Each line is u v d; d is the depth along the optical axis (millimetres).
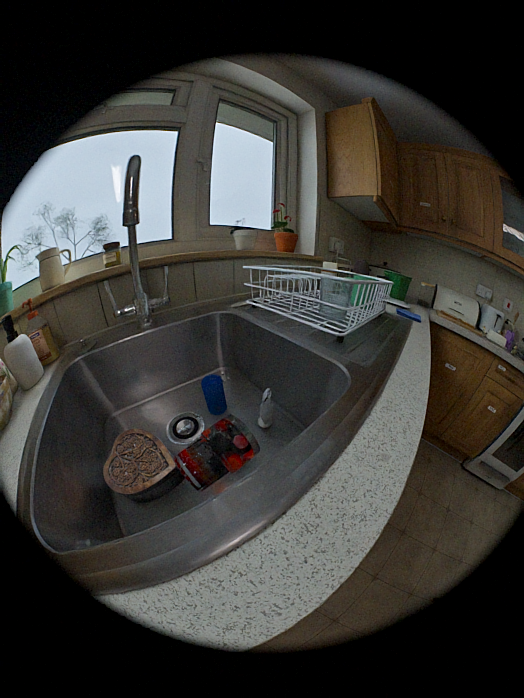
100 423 262
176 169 350
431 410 800
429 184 449
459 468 589
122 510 142
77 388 218
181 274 458
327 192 673
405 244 995
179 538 59
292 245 686
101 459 194
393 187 556
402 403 168
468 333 510
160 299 359
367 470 107
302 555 57
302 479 104
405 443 122
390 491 86
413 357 264
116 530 101
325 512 83
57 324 237
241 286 623
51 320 219
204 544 59
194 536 63
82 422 192
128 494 144
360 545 56
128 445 215
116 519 120
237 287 613
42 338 171
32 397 110
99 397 278
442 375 710
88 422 214
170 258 392
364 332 364
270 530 74
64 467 91
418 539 331
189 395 406
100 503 115
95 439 211
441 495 497
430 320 682
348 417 155
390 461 110
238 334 441
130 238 245
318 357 269
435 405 772
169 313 435
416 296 1100
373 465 110
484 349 456
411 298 1065
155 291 425
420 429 132
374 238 1185
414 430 132
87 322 308
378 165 392
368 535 61
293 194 700
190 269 469
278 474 110
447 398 696
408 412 155
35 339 154
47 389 135
